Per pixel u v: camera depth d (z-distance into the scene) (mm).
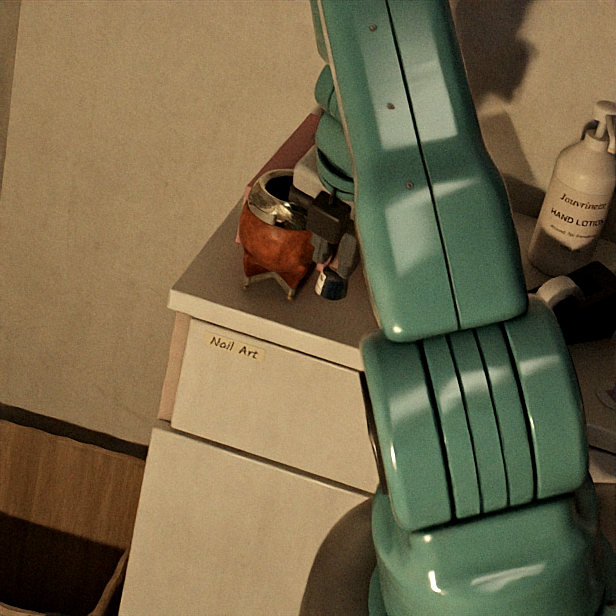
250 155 1603
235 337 1259
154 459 1337
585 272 1355
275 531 1347
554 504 695
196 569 1387
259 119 1581
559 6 1455
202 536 1367
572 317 1307
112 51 1580
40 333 1773
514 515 691
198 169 1624
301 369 1260
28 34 1591
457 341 673
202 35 1549
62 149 1648
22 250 1722
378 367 663
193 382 1290
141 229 1676
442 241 679
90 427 1823
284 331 1241
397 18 726
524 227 1524
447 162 695
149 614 1426
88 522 1804
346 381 1256
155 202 1655
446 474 653
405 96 710
